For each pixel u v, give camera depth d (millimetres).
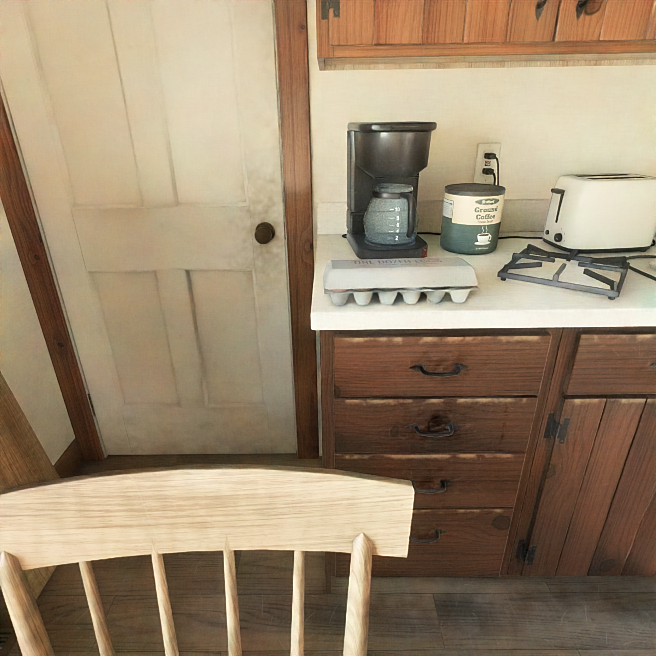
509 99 1283
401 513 467
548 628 1207
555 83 1265
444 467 1054
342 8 923
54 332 1580
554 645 1169
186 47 1246
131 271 1517
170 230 1449
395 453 1042
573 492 1085
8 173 1355
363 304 888
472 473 1061
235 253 1480
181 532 484
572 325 870
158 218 1433
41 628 493
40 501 457
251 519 481
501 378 951
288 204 1391
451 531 1142
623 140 1327
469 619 1232
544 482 1074
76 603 1289
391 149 1024
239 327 1607
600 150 1339
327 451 1059
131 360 1666
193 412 1749
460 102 1286
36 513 460
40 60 1260
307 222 1414
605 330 924
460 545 1164
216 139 1345
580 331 920
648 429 1006
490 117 1302
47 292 1517
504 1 917
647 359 930
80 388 1678
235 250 1476
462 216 1162
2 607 1281
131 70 1260
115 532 478
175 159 1369
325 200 1403
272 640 1190
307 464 1790
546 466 1061
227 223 1439
